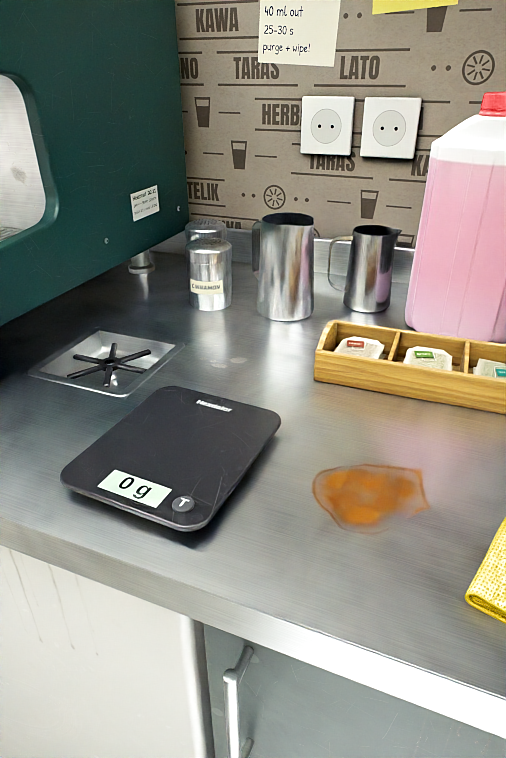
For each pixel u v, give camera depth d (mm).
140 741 670
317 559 408
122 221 790
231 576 395
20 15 561
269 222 776
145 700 606
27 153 679
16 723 825
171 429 524
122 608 525
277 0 800
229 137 928
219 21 845
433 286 694
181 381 638
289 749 532
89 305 841
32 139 632
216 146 944
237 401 568
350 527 436
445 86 772
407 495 467
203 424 531
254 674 490
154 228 872
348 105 821
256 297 866
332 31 792
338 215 920
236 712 454
